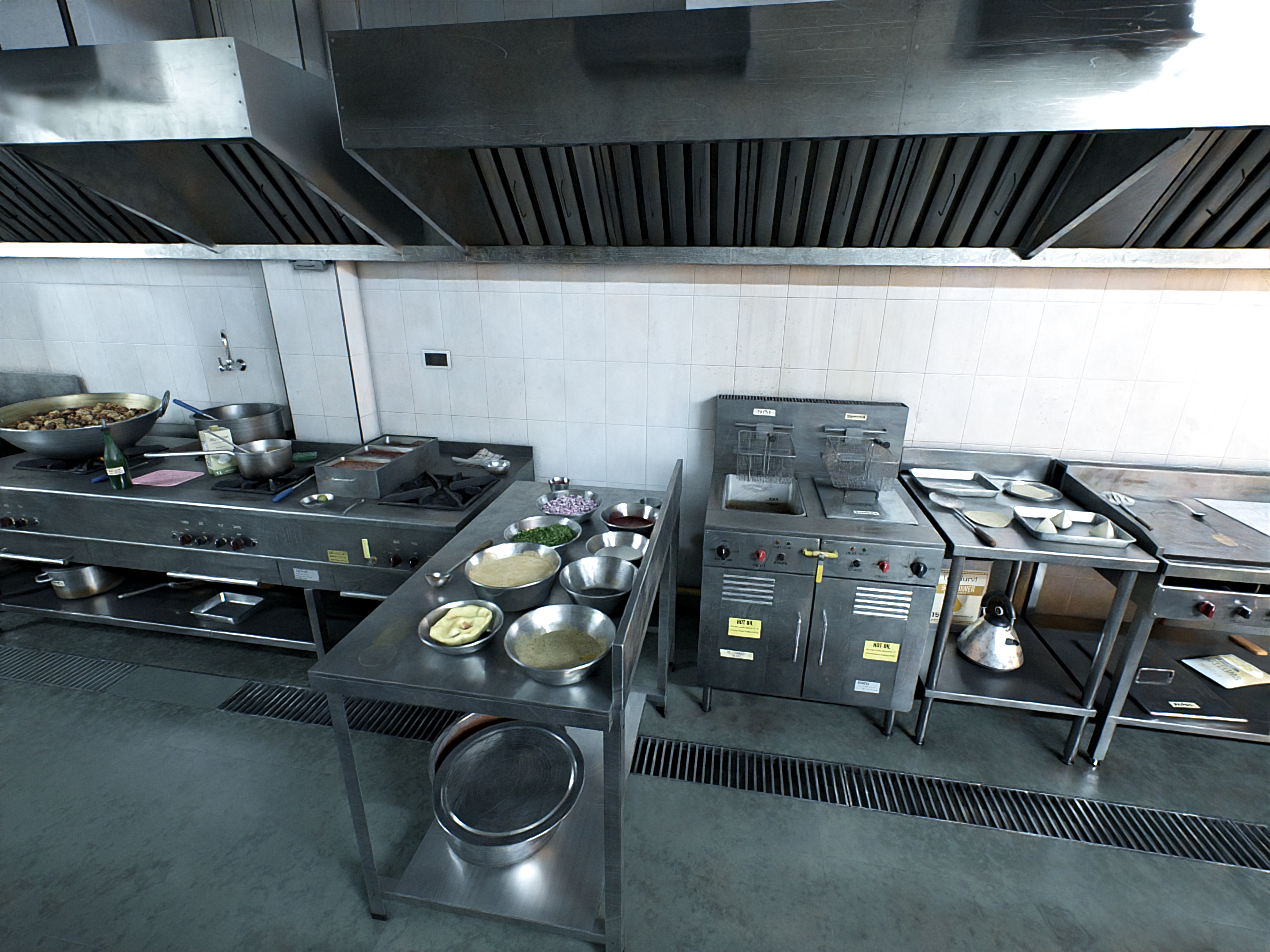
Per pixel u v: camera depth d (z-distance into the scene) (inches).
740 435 99.61
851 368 97.44
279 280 103.82
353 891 64.60
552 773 62.48
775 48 54.43
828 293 94.23
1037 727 89.25
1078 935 61.19
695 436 106.06
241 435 105.63
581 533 76.45
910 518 80.36
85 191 94.79
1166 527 79.51
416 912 62.57
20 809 73.94
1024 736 87.48
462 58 59.31
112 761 81.20
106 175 83.32
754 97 56.01
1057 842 71.18
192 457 110.03
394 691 48.77
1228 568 68.87
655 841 70.64
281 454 95.84
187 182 90.51
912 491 91.95
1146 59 50.12
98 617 103.19
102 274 116.37
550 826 56.54
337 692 49.98
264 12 89.59
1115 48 50.23
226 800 75.45
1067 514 78.41
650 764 86.28
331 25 93.95
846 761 82.57
